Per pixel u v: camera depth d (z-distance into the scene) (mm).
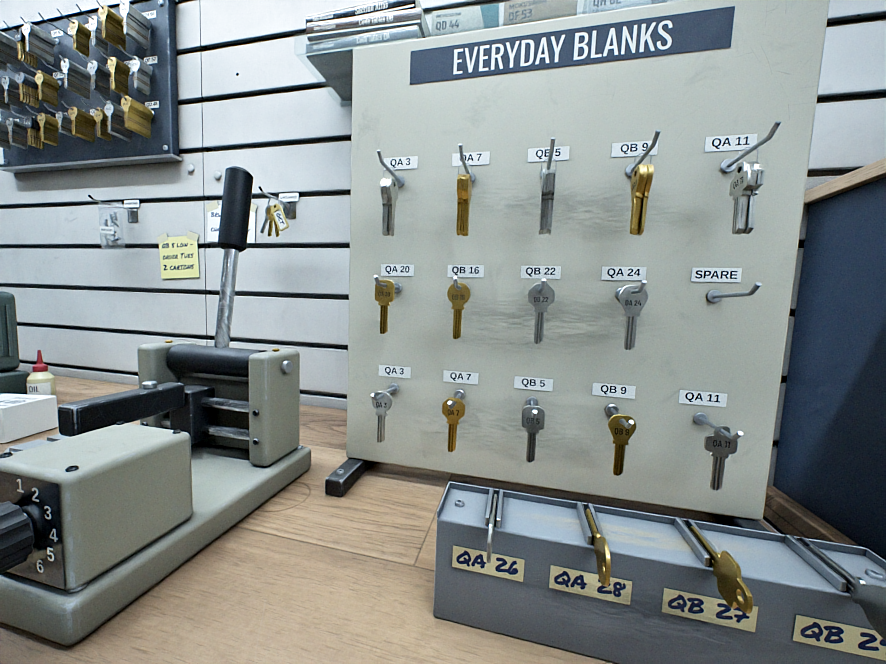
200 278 735
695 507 332
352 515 337
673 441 332
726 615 187
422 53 359
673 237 319
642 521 229
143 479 236
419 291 380
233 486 327
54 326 864
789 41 288
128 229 770
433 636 216
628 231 327
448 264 370
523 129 342
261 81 665
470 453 381
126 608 227
